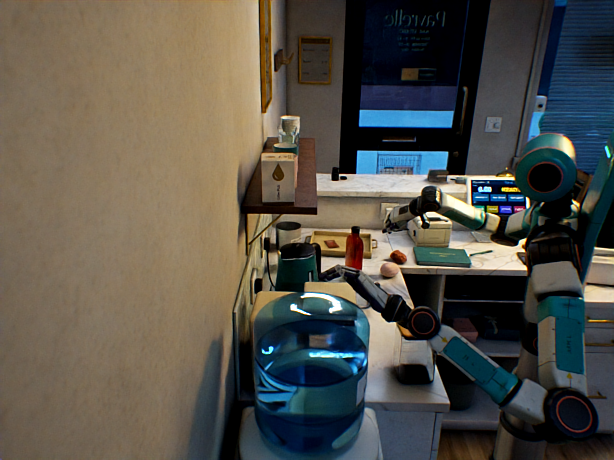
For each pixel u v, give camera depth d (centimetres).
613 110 404.2
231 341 122.8
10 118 31.0
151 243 58.5
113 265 47.3
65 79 37.7
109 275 46.4
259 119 183.0
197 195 82.1
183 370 75.2
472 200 227.3
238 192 130.0
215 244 98.7
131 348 52.7
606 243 392.8
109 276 46.4
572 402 100.7
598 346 224.2
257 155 177.2
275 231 240.7
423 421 135.7
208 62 90.1
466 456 234.5
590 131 409.0
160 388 63.5
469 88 393.0
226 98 109.8
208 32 90.0
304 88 390.9
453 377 238.9
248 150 150.6
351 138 406.4
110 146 46.2
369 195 237.2
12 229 31.3
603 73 394.6
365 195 237.1
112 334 47.5
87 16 41.4
